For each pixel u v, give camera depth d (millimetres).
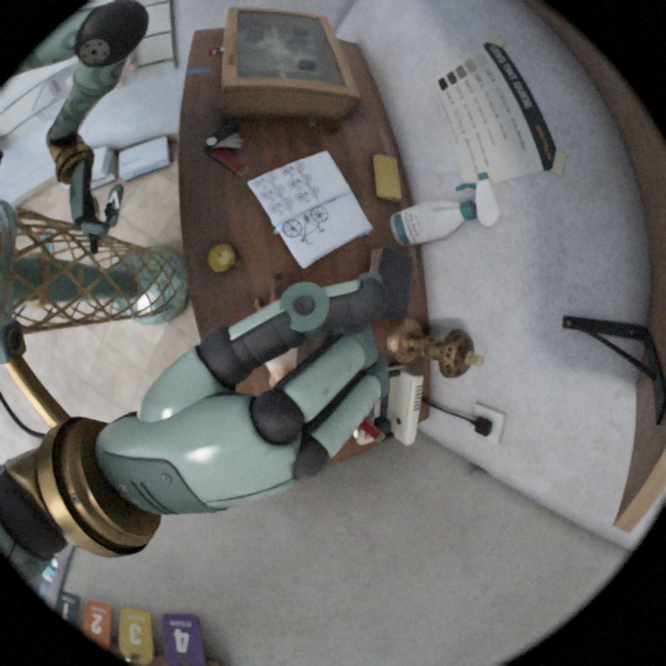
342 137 429
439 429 577
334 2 278
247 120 355
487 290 385
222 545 332
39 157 410
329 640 120
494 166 283
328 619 165
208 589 212
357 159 448
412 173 479
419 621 126
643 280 91
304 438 62
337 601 202
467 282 428
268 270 413
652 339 69
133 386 1067
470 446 465
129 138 762
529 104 158
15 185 400
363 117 440
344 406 71
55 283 331
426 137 395
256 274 406
